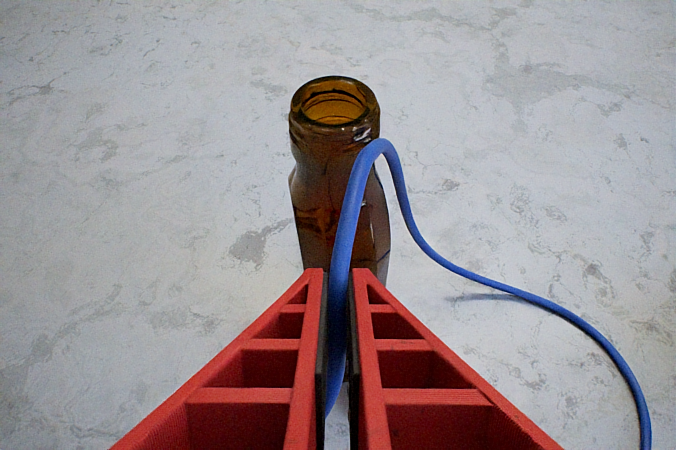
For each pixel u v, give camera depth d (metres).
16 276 0.294
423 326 0.083
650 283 0.280
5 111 0.384
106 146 0.358
